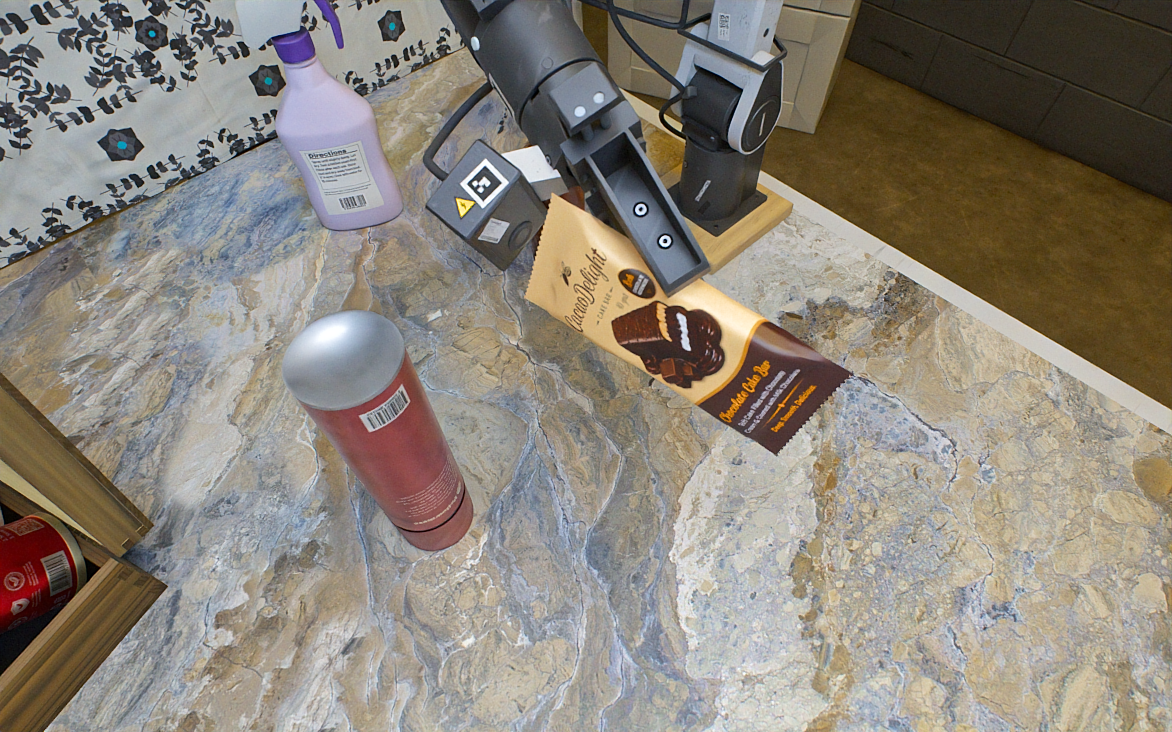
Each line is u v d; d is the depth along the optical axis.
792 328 0.645
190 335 0.661
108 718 0.463
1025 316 1.690
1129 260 1.790
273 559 0.526
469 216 0.324
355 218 0.726
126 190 0.763
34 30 0.619
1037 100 2.009
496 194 0.323
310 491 0.559
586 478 0.559
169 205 0.775
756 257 0.700
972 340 0.630
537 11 0.333
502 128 0.842
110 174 0.742
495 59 0.343
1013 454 0.561
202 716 0.462
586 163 0.303
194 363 0.640
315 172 0.671
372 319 0.361
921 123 2.159
